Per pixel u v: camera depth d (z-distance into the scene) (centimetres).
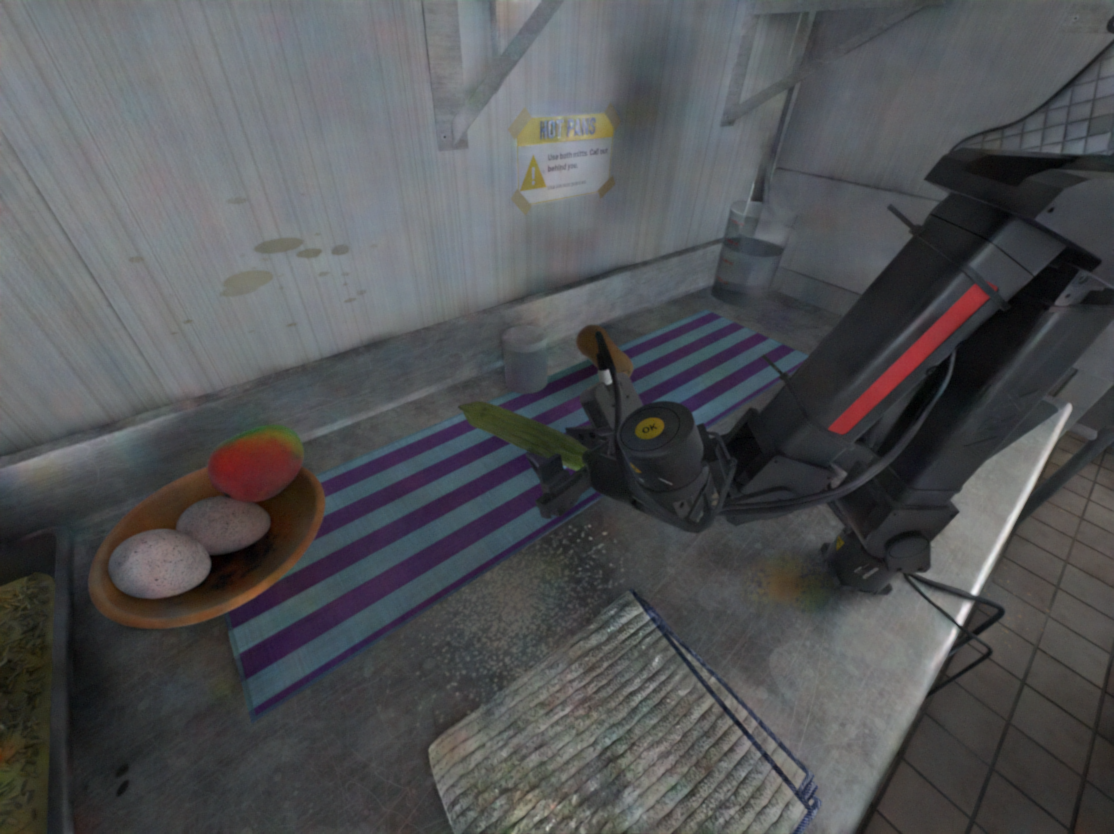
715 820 31.1
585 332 77.6
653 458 33.5
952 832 100.0
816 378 32.4
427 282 66.5
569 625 43.5
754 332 90.6
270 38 42.8
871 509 40.4
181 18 38.7
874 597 46.8
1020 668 128.2
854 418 31.7
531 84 61.1
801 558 50.2
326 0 43.9
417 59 51.3
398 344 64.1
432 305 69.0
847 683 40.2
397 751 35.2
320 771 34.1
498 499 55.0
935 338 27.6
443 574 47.0
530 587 46.4
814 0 71.6
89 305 44.3
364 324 63.7
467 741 34.1
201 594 41.7
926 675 41.0
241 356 55.7
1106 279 23.4
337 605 44.0
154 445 50.9
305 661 39.9
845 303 100.9
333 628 42.2
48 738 34.1
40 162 37.8
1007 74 69.8
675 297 102.5
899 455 37.5
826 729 37.4
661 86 75.0
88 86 37.4
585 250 83.3
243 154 46.0
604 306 88.8
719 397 73.0
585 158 72.7
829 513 55.4
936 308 26.2
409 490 55.6
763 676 40.5
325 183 51.9
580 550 50.1
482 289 73.3
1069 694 123.1
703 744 34.6
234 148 45.3
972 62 72.2
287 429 48.6
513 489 56.3
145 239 44.6
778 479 35.0
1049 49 65.7
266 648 40.6
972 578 48.9
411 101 53.1
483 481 57.2
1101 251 22.5
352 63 47.8
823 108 90.1
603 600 45.6
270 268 52.8
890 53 79.3
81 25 35.5
